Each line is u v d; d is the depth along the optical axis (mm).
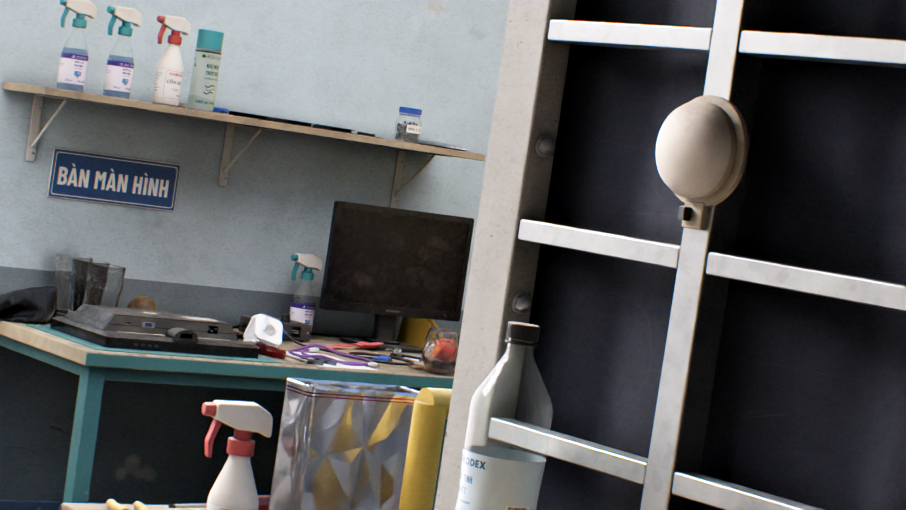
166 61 4879
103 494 5130
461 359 2303
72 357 4323
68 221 4982
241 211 5285
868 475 1916
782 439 1988
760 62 2033
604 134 2233
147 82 5071
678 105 2143
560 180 2284
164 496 5242
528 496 2117
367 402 2579
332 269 5233
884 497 1893
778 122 2022
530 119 2248
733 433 2033
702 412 2041
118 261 5081
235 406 2527
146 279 5136
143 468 5194
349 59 5435
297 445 2536
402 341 5533
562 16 2253
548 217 2290
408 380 4797
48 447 5019
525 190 2250
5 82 4817
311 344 4962
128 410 5147
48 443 5018
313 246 5435
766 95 2038
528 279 2267
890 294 1831
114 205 5055
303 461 2534
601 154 2233
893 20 1930
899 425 1887
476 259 2299
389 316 5382
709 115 1990
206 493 5319
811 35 1937
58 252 4975
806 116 1994
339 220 5229
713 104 2011
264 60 5273
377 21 5476
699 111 1997
